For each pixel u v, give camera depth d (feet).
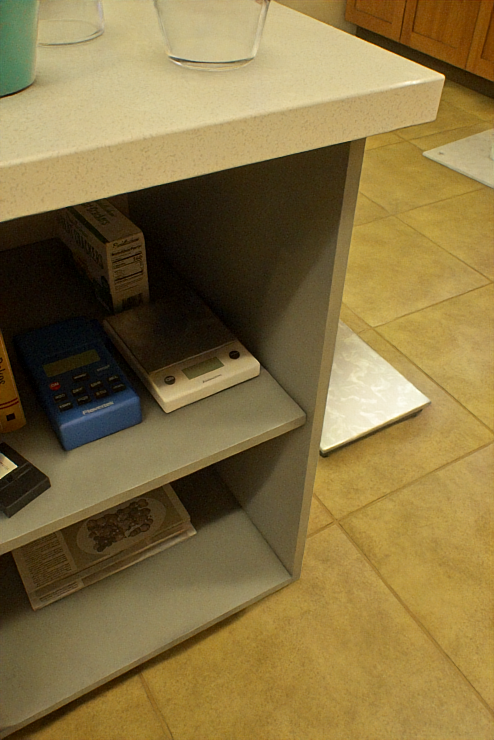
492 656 3.657
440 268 6.564
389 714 3.416
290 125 1.590
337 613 3.822
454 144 8.718
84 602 3.368
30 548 3.505
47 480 2.390
